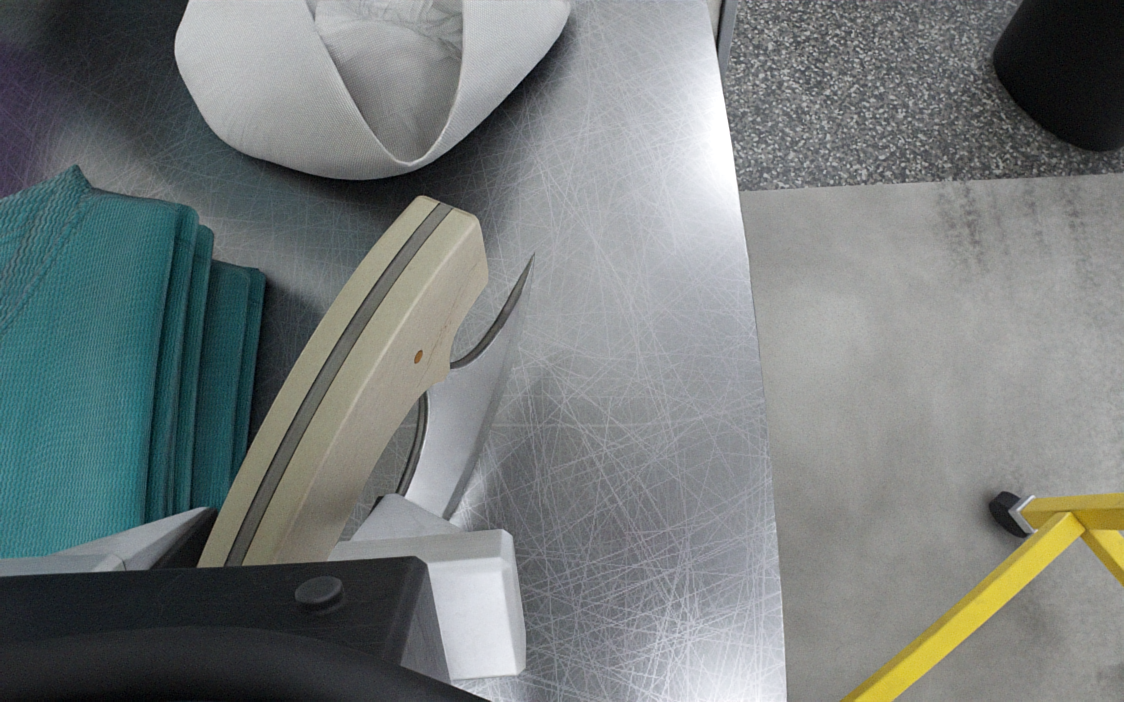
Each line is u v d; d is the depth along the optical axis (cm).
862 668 87.3
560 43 27.8
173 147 29.3
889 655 87.2
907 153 106.4
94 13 32.8
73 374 20.3
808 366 99.6
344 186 27.3
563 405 23.7
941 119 107.2
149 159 29.3
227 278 24.8
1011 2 111.6
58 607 7.8
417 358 13.4
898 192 104.8
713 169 25.3
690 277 24.3
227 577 8.4
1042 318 96.3
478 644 9.8
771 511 21.8
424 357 13.7
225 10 28.5
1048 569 86.9
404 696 5.6
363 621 7.3
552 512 22.8
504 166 26.5
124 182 29.2
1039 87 99.6
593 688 21.1
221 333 24.0
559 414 23.6
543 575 22.3
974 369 95.9
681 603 21.4
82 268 21.5
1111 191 99.9
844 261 103.1
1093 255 97.6
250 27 28.0
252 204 27.7
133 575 8.6
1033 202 101.3
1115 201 99.4
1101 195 99.9
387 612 7.4
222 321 24.1
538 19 24.9
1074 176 101.4
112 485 18.3
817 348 100.1
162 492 19.7
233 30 28.3
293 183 27.7
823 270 103.1
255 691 5.5
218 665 5.5
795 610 90.8
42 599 8.0
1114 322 94.5
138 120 30.1
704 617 21.2
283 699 5.5
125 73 31.2
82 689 5.4
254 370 25.3
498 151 26.7
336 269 26.3
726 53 59.4
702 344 23.6
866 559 91.2
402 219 13.3
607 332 24.2
